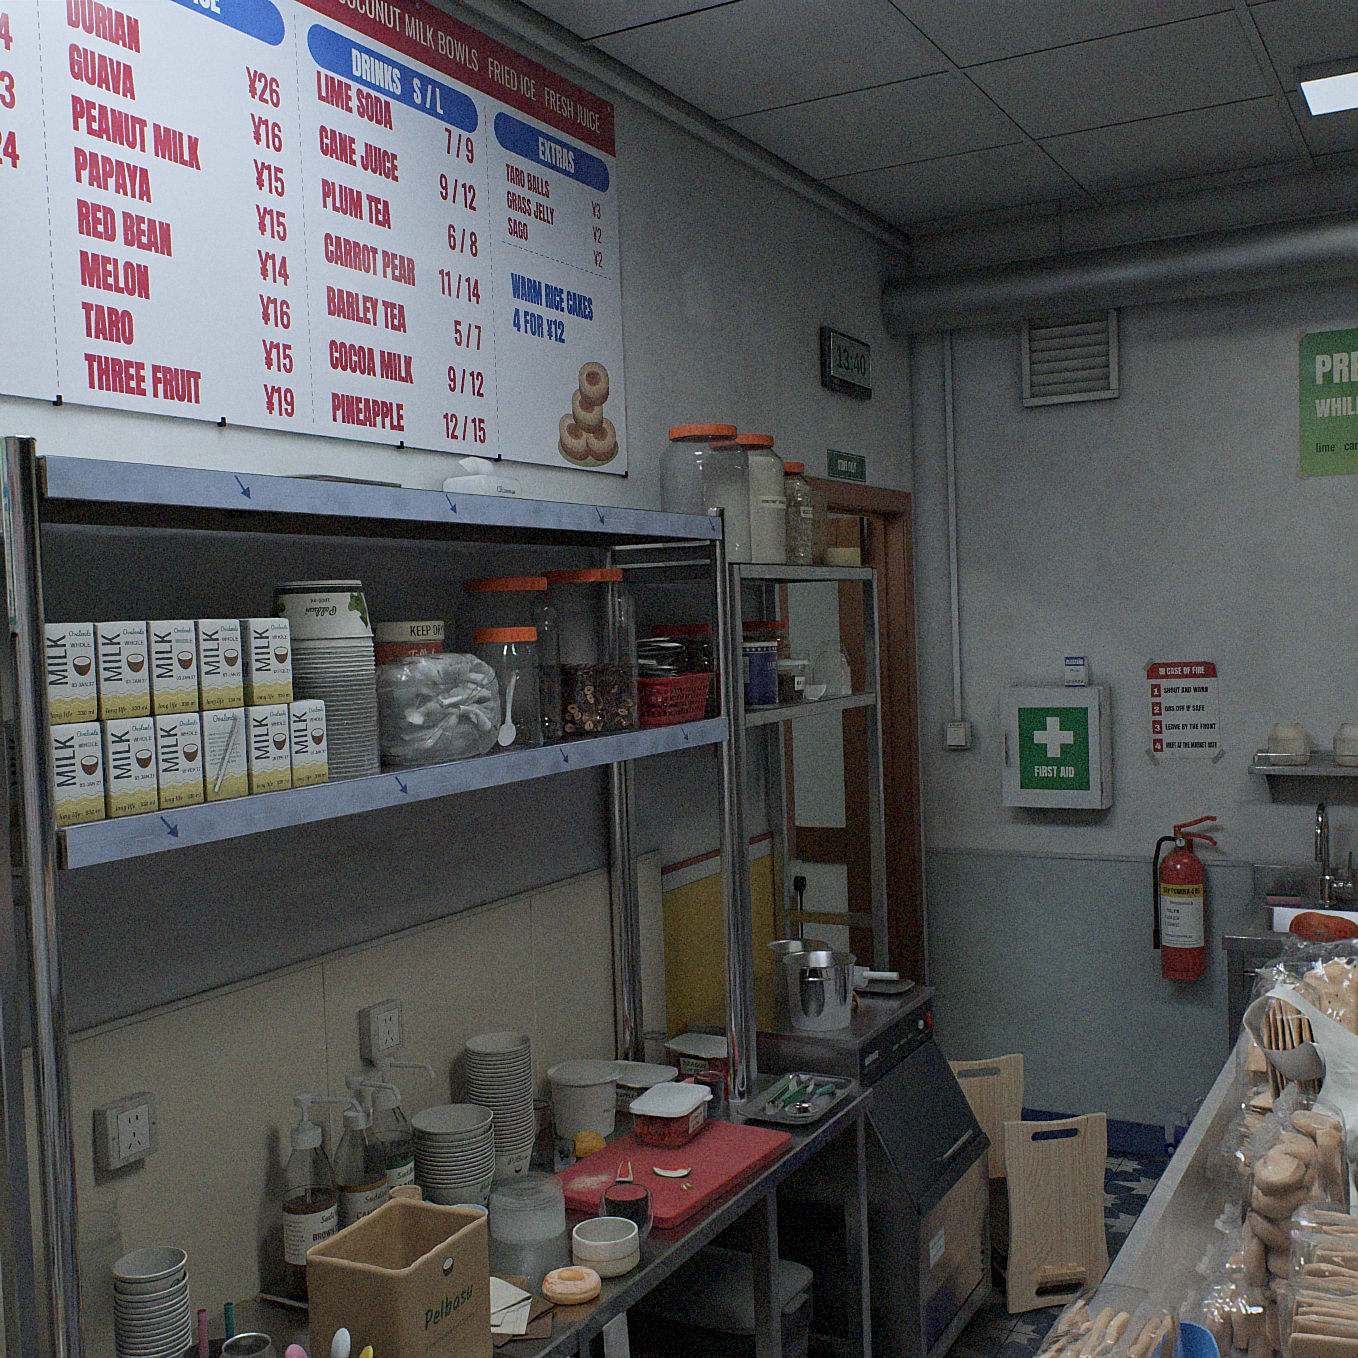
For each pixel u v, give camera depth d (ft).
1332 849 14.601
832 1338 10.582
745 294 12.753
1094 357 15.411
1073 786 15.326
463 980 9.136
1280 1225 3.771
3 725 5.603
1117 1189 14.723
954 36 10.619
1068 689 15.297
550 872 10.032
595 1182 8.662
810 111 12.094
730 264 12.508
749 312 12.818
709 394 12.147
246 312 7.601
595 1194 8.481
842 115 12.220
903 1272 10.704
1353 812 14.492
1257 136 13.180
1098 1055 15.806
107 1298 6.326
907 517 16.140
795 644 16.664
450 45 9.120
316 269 8.058
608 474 10.746
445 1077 8.969
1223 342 14.822
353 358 8.312
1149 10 10.280
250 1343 5.944
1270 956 13.032
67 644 5.519
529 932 9.764
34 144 6.504
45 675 5.327
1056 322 15.552
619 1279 7.540
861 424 15.064
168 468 5.828
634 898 10.713
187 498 5.911
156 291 7.090
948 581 16.315
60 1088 5.362
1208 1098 5.308
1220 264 14.007
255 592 7.673
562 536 10.099
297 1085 7.870
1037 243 15.647
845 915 12.708
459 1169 8.300
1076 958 15.861
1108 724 15.435
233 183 7.532
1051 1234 12.252
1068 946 15.895
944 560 16.323
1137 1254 4.065
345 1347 6.090
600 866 10.592
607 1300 7.322
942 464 16.274
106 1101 6.790
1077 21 10.427
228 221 7.500
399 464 8.694
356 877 8.327
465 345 9.220
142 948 7.008
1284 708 14.740
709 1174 8.722
